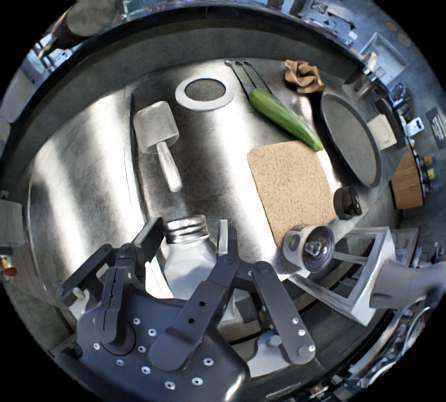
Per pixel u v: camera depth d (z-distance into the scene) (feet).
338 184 0.883
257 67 1.055
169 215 0.714
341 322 1.652
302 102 1.011
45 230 0.474
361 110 1.277
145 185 0.727
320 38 0.596
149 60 0.779
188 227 0.334
